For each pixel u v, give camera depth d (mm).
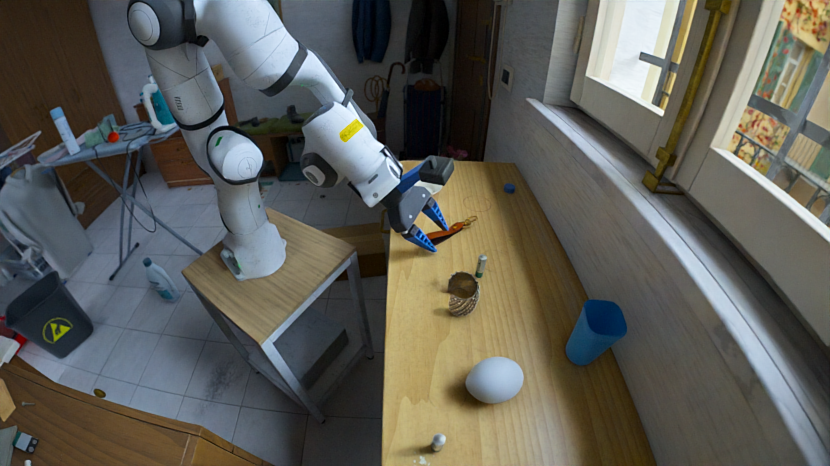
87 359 1075
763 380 160
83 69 1646
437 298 530
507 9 868
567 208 618
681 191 390
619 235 441
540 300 525
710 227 326
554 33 592
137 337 1233
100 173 1194
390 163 509
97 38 1703
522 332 475
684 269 271
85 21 1529
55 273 1053
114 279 1520
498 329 481
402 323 490
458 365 432
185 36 338
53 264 1230
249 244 715
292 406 1090
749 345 186
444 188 805
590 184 524
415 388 404
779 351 175
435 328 483
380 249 1576
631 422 342
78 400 310
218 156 525
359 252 1555
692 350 276
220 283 748
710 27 238
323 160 517
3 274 1298
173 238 1857
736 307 222
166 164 2213
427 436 351
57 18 1260
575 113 662
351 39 2106
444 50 2191
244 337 1320
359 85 2356
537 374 416
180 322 1343
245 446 936
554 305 516
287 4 1878
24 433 228
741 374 182
